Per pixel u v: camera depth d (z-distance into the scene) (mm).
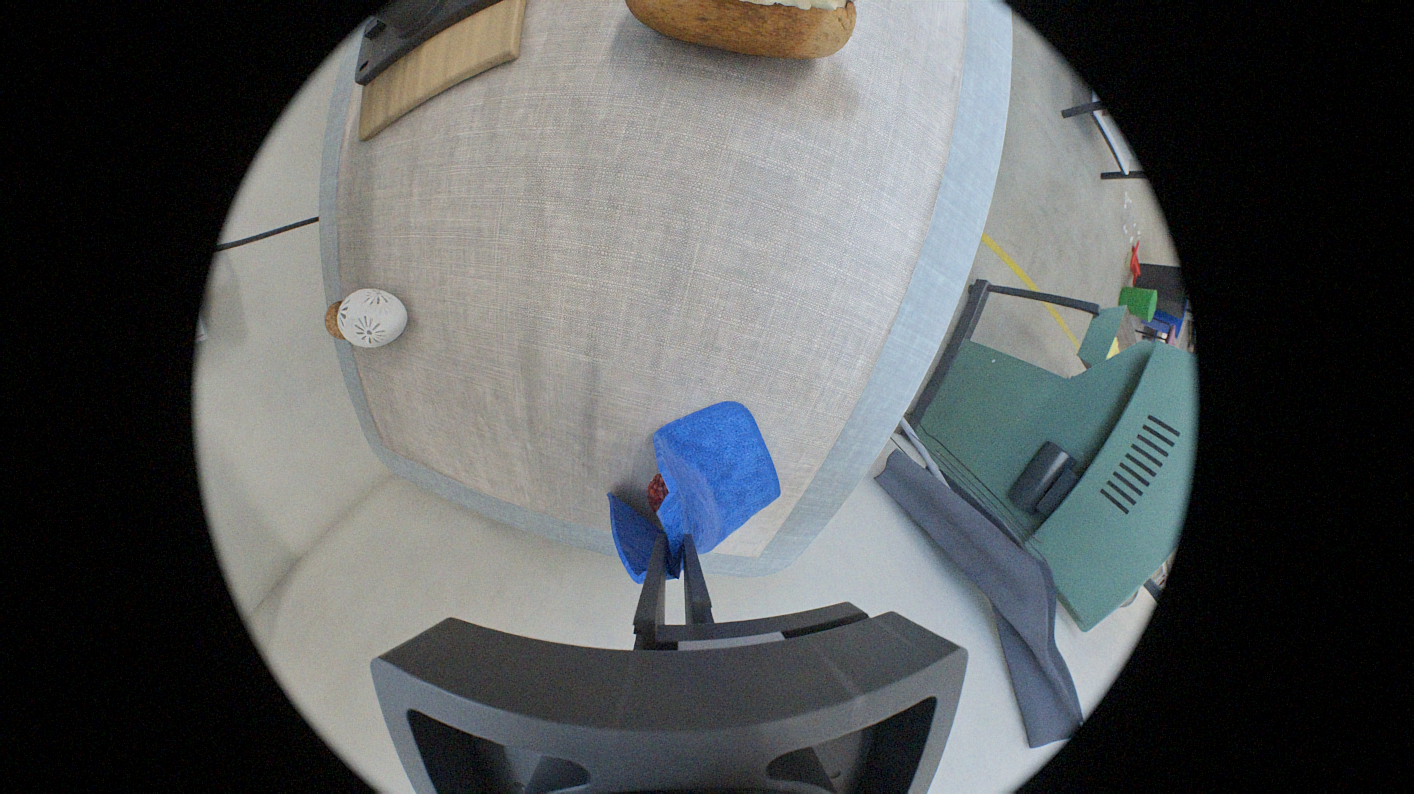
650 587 59
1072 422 408
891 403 195
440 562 259
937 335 166
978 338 987
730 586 377
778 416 201
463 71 74
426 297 159
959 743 122
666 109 109
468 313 167
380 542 230
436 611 204
